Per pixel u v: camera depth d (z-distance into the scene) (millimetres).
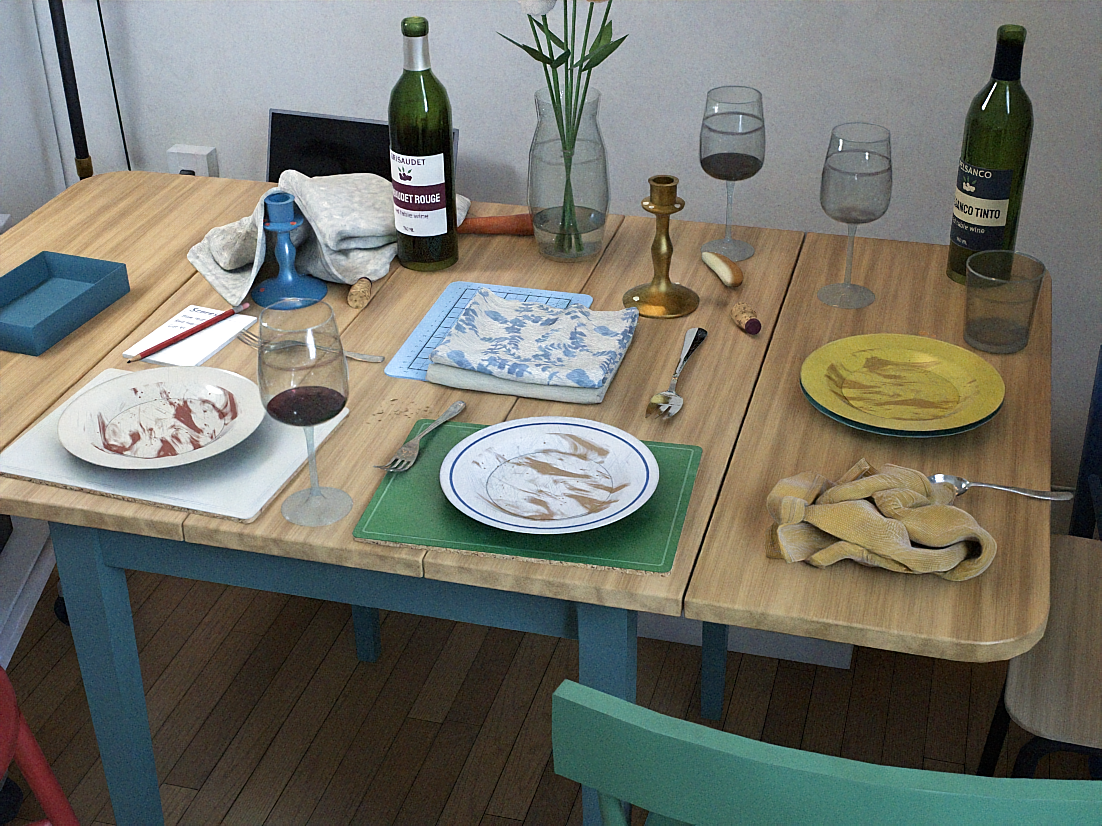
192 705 2381
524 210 2082
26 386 1688
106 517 1478
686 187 2510
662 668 2438
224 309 1841
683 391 1654
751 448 1553
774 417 1605
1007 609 1326
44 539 2383
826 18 2321
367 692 2400
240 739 2314
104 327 1806
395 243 1955
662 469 1511
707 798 1035
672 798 1049
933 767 2240
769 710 2350
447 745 2295
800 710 2349
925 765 2244
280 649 2494
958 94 2324
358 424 1606
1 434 1601
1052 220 2378
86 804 2205
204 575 1563
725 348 1736
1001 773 2227
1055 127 2310
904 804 987
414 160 1842
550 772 2243
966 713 2337
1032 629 1303
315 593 1535
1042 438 1563
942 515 1373
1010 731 2302
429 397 1652
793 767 998
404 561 1407
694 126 2457
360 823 2163
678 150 2483
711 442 1564
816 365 1643
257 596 2616
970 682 2399
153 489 1495
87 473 1522
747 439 1568
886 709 2348
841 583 1360
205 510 1463
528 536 1417
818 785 998
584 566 1383
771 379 1674
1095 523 2464
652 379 1678
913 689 2386
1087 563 1882
